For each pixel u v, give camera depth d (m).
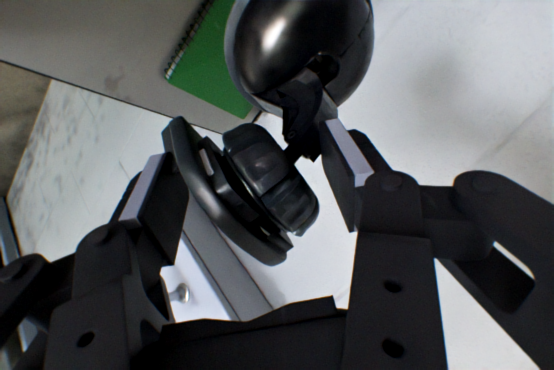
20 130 1.101
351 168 0.075
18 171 1.179
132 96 0.332
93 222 0.798
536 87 0.297
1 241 1.090
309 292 0.424
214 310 0.400
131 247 0.067
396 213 0.059
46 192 1.000
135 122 0.714
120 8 0.267
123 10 0.270
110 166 0.767
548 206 0.054
